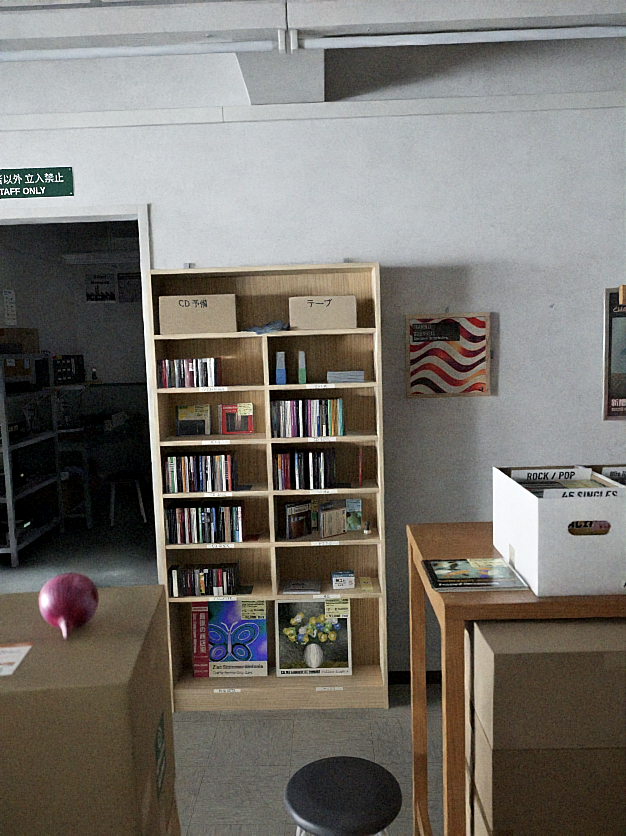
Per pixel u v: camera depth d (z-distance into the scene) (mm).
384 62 2745
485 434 2892
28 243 6275
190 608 2981
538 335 2845
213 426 2896
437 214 2802
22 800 829
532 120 2757
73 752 828
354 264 2628
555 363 2855
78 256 6413
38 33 1910
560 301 2829
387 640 2993
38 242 6497
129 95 2778
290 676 2905
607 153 2764
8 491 4795
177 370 2698
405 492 2924
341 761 1903
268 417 2700
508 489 1559
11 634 972
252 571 2958
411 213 2804
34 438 5212
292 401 2703
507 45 2729
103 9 1865
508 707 1240
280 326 2719
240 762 2478
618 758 1246
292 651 2901
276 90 2614
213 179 2806
